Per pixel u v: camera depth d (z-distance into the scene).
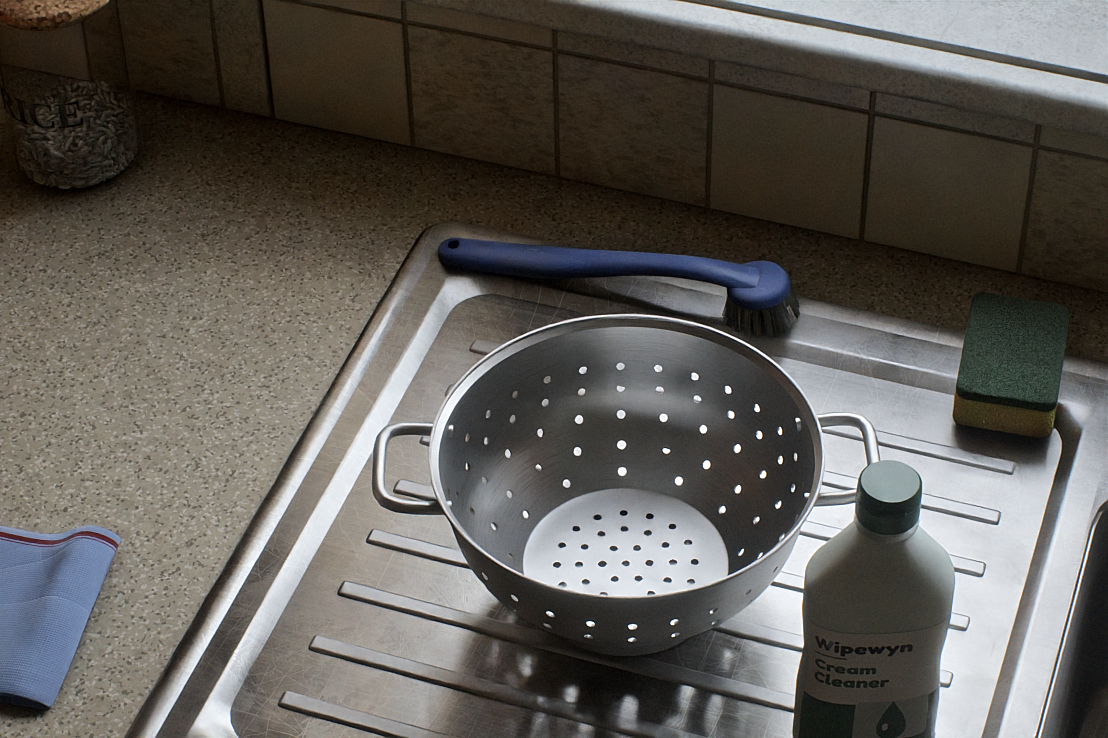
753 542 1.454
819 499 1.382
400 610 1.468
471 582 1.485
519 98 1.719
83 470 1.553
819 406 1.589
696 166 1.705
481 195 1.745
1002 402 1.541
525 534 1.480
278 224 1.726
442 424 1.422
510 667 1.436
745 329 1.621
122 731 1.400
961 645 1.441
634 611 1.334
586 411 1.507
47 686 1.412
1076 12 1.600
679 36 1.608
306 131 1.802
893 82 1.574
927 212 1.663
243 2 1.746
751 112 1.658
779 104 1.645
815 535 1.505
